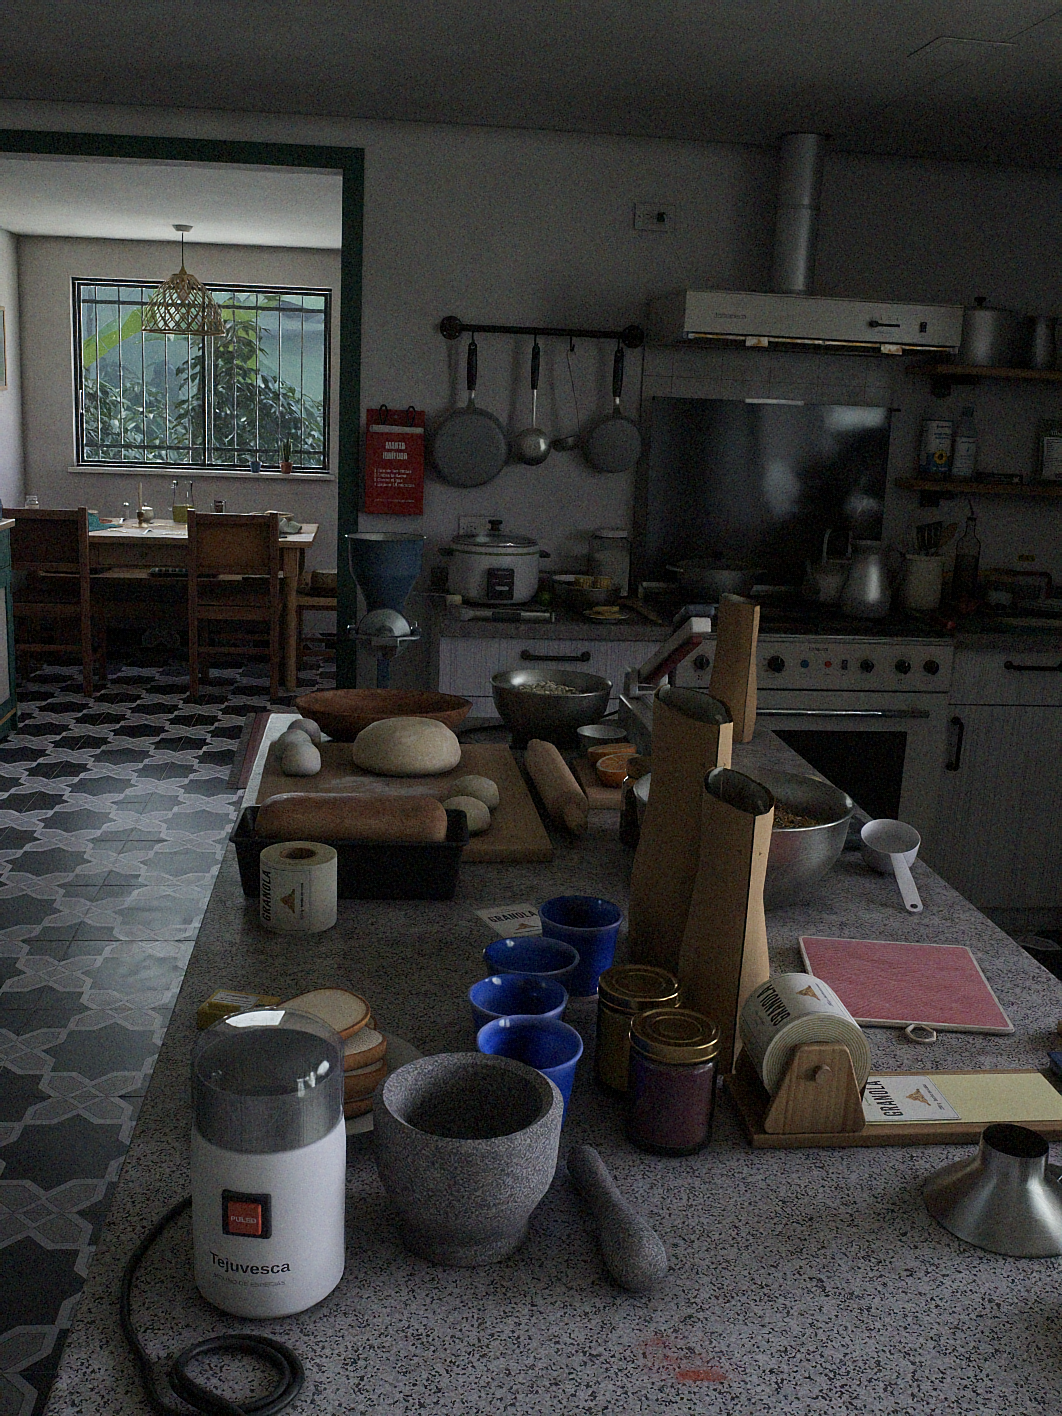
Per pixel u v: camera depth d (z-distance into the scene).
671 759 1.267
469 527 3.935
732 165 3.790
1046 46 2.618
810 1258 0.894
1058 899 3.779
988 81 2.922
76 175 4.835
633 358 3.885
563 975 1.143
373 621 2.224
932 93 3.062
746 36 2.671
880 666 3.503
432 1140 0.834
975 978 1.331
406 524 3.922
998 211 3.904
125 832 4.380
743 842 1.090
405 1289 0.846
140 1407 0.734
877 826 1.686
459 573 3.625
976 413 4.038
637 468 3.955
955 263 3.926
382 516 3.909
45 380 7.097
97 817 4.518
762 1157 1.016
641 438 3.853
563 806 1.770
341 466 3.857
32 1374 1.956
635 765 1.706
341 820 1.490
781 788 1.667
